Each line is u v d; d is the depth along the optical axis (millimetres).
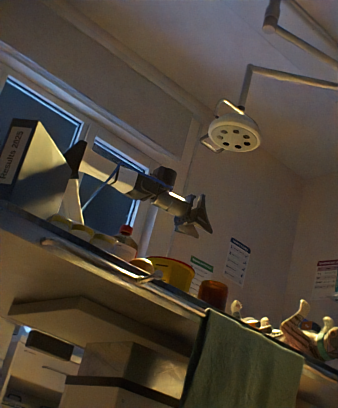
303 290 4663
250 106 4446
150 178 1900
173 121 4252
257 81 4179
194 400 1257
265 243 4731
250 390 1376
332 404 1801
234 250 4501
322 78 3900
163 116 4200
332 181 4935
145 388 1497
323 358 1796
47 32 3712
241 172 4689
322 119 4389
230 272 4438
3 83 3636
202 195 1972
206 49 4010
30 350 2855
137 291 1269
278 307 4706
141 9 3819
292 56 3784
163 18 3845
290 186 5039
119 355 1532
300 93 4188
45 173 1564
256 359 1400
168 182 1952
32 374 2842
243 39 3848
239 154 4708
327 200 4885
